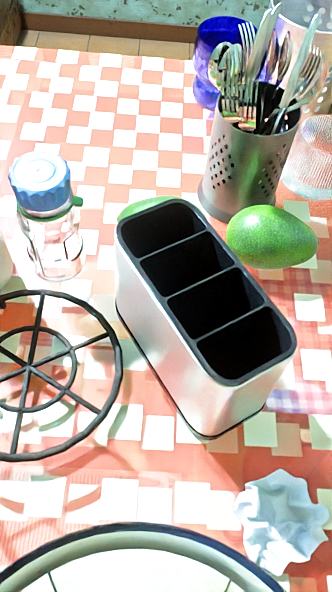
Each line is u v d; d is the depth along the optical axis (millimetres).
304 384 635
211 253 473
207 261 487
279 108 557
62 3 2013
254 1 1984
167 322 413
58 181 456
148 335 478
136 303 469
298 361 652
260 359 476
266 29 478
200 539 403
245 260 565
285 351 419
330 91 683
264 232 544
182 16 2041
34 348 506
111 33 2096
